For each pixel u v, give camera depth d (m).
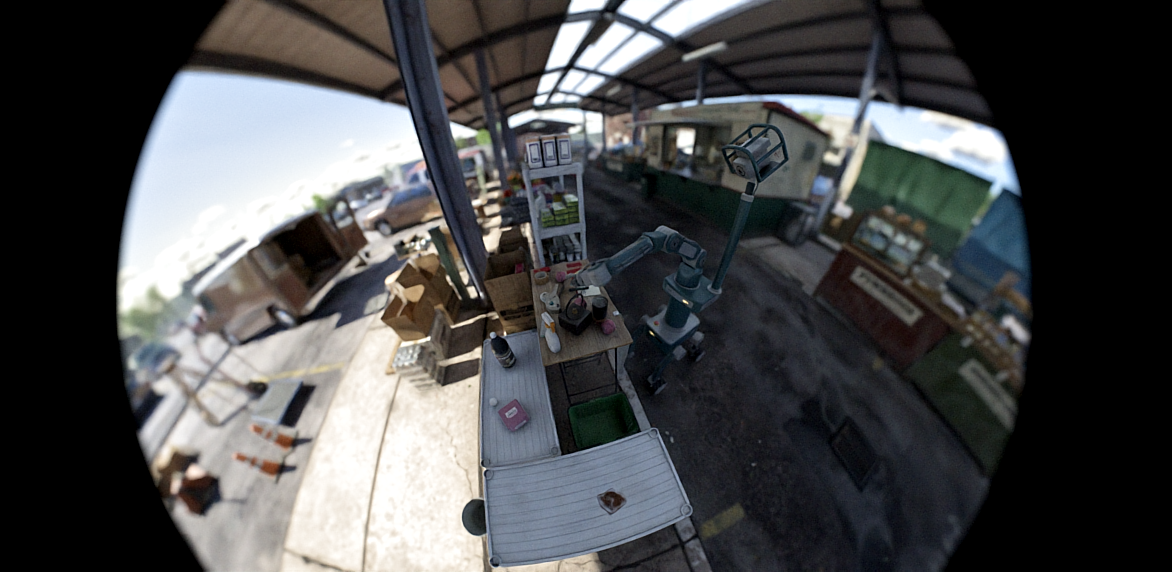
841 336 1.474
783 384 1.295
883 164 1.462
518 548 0.501
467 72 4.549
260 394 1.249
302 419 1.167
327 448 1.028
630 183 7.139
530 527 0.565
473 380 1.659
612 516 0.585
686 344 1.772
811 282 2.239
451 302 2.213
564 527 0.565
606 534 0.536
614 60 5.952
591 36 2.345
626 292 2.391
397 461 1.083
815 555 0.394
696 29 2.857
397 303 1.618
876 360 1.128
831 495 0.595
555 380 1.635
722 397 1.346
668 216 4.247
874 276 1.172
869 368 1.105
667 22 3.042
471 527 0.753
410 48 0.748
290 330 2.327
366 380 1.620
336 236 2.971
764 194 2.718
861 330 1.450
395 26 0.577
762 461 0.932
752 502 0.768
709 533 0.711
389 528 0.721
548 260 2.041
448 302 2.138
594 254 3.105
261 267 1.283
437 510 0.877
